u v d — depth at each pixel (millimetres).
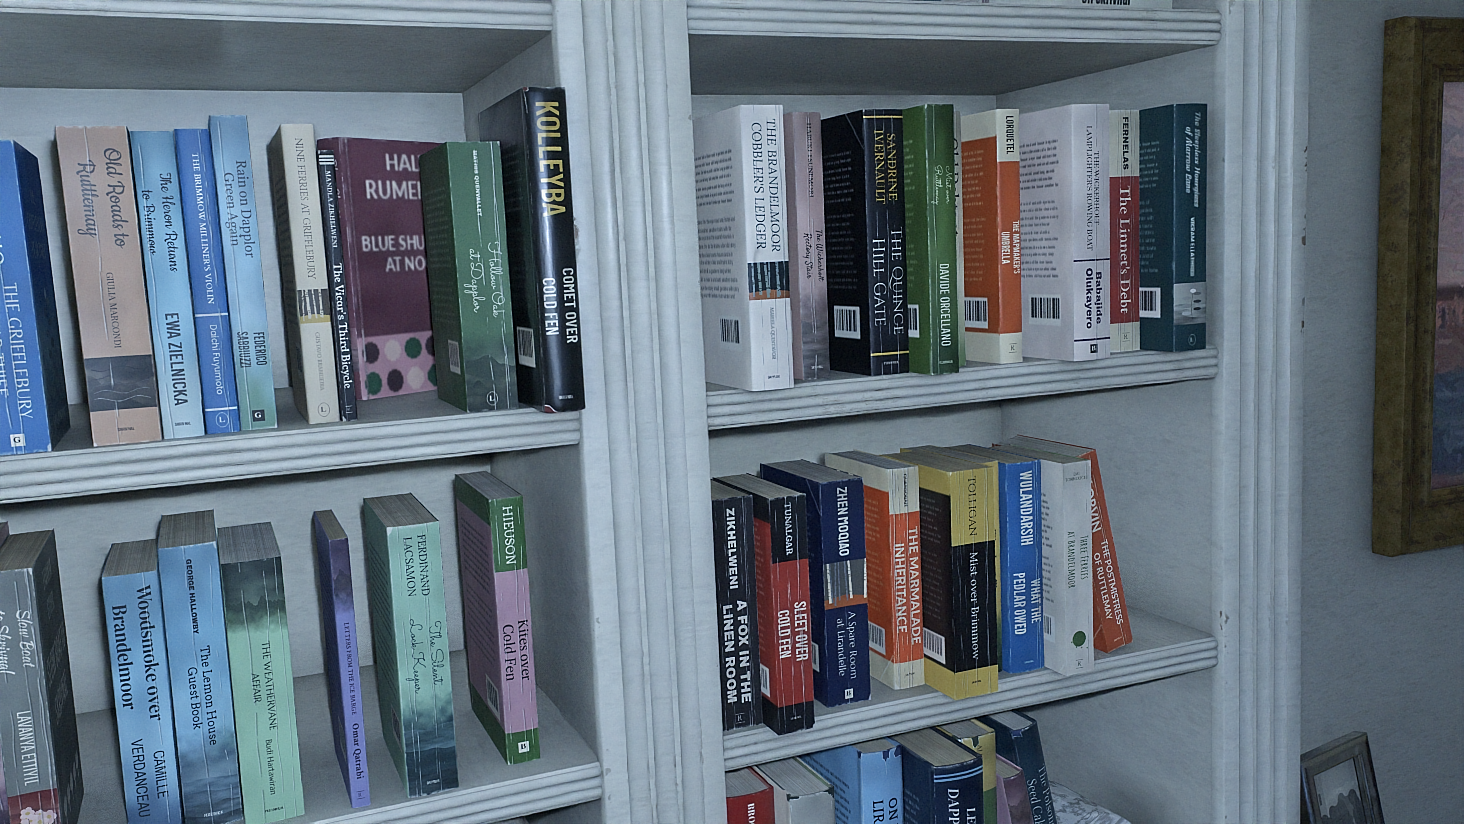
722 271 929
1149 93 1131
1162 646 1096
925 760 1005
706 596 910
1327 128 1542
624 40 849
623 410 875
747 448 1272
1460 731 1745
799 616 931
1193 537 1132
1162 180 1035
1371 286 1597
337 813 839
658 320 877
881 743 1046
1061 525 1019
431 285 929
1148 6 1036
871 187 946
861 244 959
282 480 1101
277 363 1090
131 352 768
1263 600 1126
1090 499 1025
